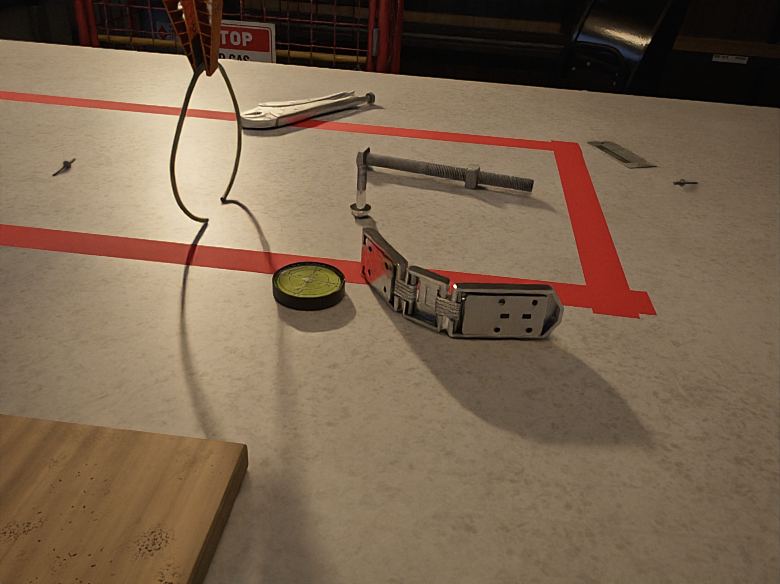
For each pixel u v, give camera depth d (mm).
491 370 474
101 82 1055
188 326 497
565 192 775
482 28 3426
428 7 3568
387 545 342
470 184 762
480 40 3345
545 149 906
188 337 485
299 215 676
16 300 513
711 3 3428
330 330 504
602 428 429
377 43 1524
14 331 478
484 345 500
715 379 481
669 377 480
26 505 327
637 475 395
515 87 1197
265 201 701
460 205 724
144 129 874
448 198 738
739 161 914
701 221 727
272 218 666
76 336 478
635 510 372
